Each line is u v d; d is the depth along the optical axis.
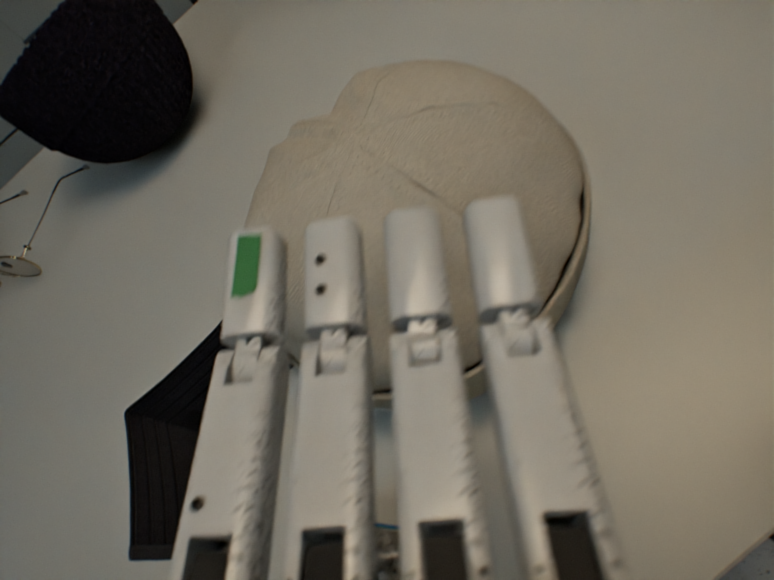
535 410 0.092
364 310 0.115
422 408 0.095
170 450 0.294
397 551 0.222
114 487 0.360
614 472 0.231
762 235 0.247
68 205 0.580
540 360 0.098
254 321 0.113
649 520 0.217
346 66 0.460
